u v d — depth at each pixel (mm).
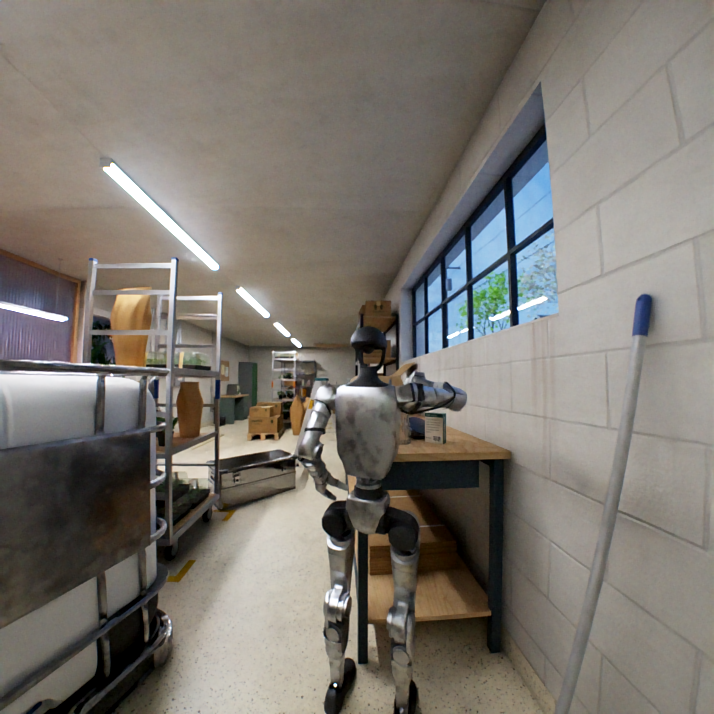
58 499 703
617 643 613
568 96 768
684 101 484
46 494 678
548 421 883
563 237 817
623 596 611
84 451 771
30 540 637
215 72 1063
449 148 1466
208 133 1357
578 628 543
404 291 3073
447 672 982
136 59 988
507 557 1081
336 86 1138
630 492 612
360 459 839
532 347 963
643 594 566
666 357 544
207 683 924
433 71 1072
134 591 923
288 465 2795
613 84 627
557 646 798
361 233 2368
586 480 734
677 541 510
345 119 1299
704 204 469
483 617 1235
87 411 813
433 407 877
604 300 686
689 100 475
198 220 2140
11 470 612
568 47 751
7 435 631
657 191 550
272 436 5573
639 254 595
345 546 916
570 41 742
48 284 3431
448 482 1121
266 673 974
